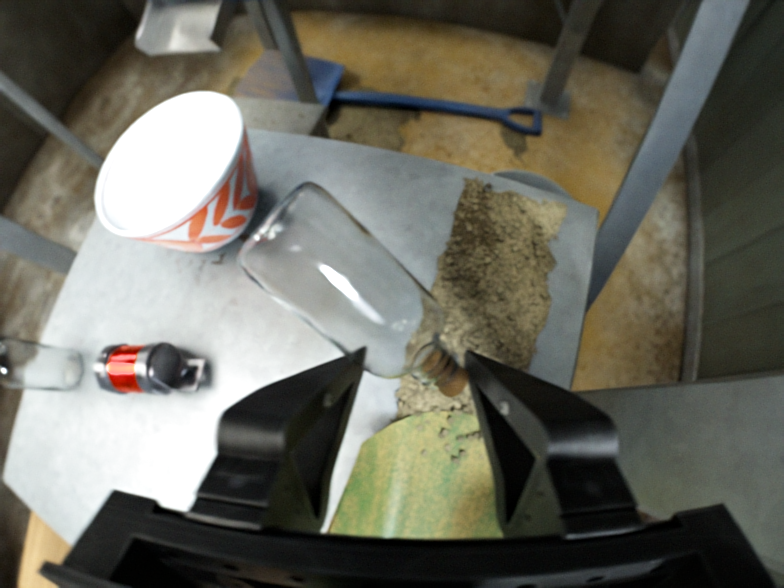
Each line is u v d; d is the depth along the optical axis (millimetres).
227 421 72
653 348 825
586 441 67
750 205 634
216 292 234
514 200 234
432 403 206
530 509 75
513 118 1024
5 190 1111
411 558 53
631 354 825
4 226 478
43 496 203
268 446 70
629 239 310
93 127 1189
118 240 253
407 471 197
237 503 61
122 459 208
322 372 109
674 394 135
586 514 58
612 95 1042
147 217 210
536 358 210
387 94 1012
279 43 581
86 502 201
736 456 90
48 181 1136
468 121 1027
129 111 1184
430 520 189
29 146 1152
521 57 1102
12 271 1033
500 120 1007
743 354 592
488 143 1001
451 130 1020
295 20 1243
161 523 56
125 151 188
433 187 243
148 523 55
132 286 241
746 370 572
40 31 941
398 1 1126
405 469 197
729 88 717
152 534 54
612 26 935
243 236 243
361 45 1158
